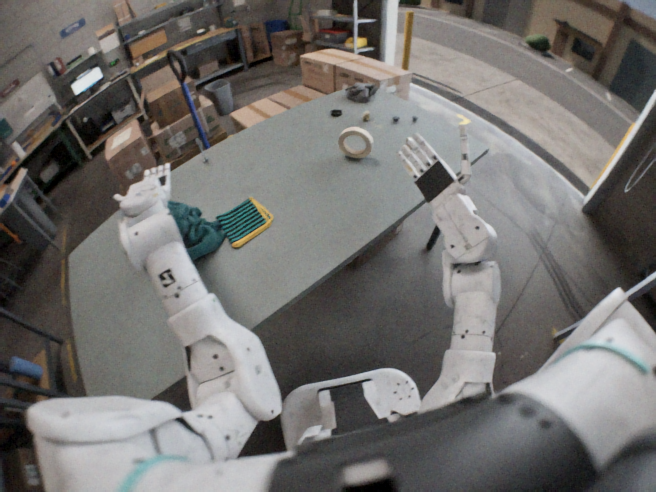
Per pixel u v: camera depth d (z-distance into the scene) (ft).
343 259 2.123
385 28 7.763
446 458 0.202
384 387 2.763
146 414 0.433
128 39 6.879
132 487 0.165
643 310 3.572
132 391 1.507
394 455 0.236
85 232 6.045
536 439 0.169
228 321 1.253
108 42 6.465
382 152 2.847
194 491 0.189
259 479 0.230
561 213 5.636
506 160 6.834
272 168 2.767
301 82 10.024
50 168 7.383
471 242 1.243
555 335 3.851
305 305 4.672
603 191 4.709
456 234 1.312
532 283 4.588
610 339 0.256
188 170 2.893
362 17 7.788
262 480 0.228
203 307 1.131
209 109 6.479
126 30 6.715
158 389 1.546
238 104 9.214
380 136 3.029
